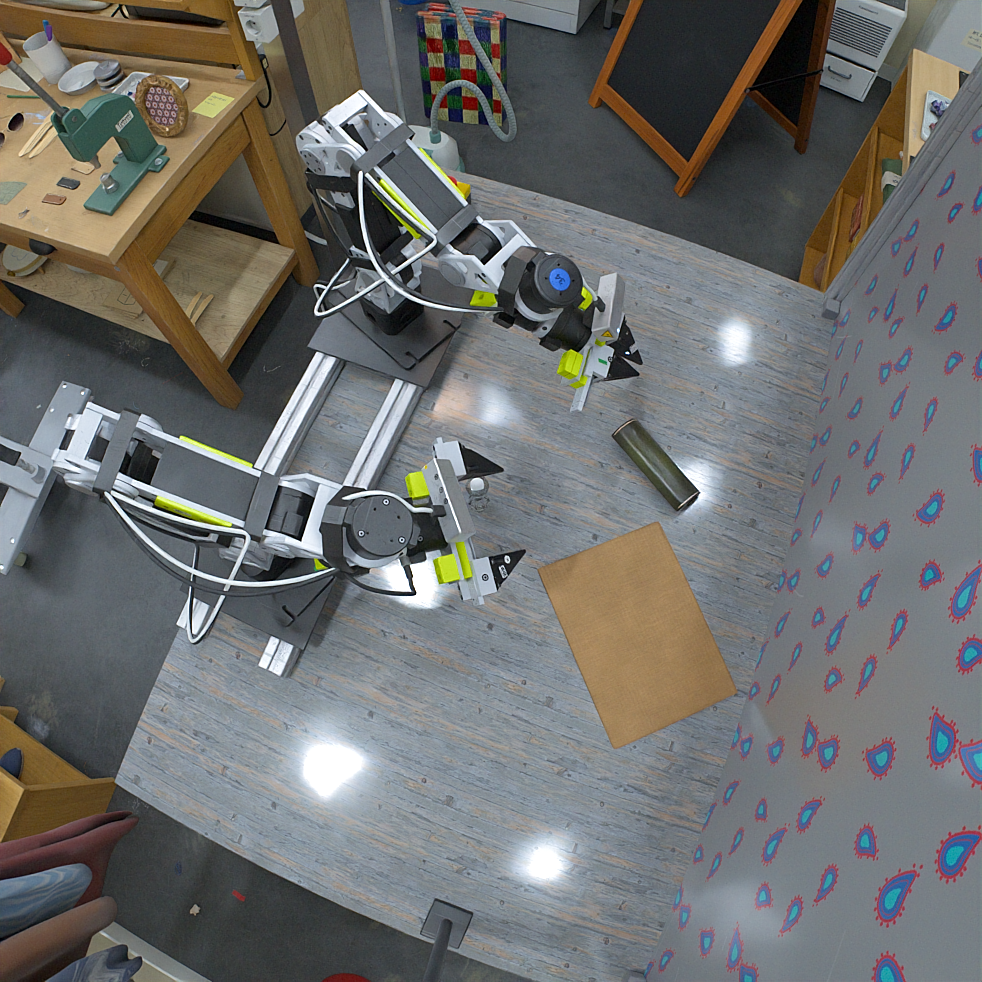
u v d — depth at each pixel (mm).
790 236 2163
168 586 1739
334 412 1113
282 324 2019
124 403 1929
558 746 938
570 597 1008
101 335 2017
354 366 1143
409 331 1101
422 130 2049
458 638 990
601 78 2262
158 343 2002
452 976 1412
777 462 1088
